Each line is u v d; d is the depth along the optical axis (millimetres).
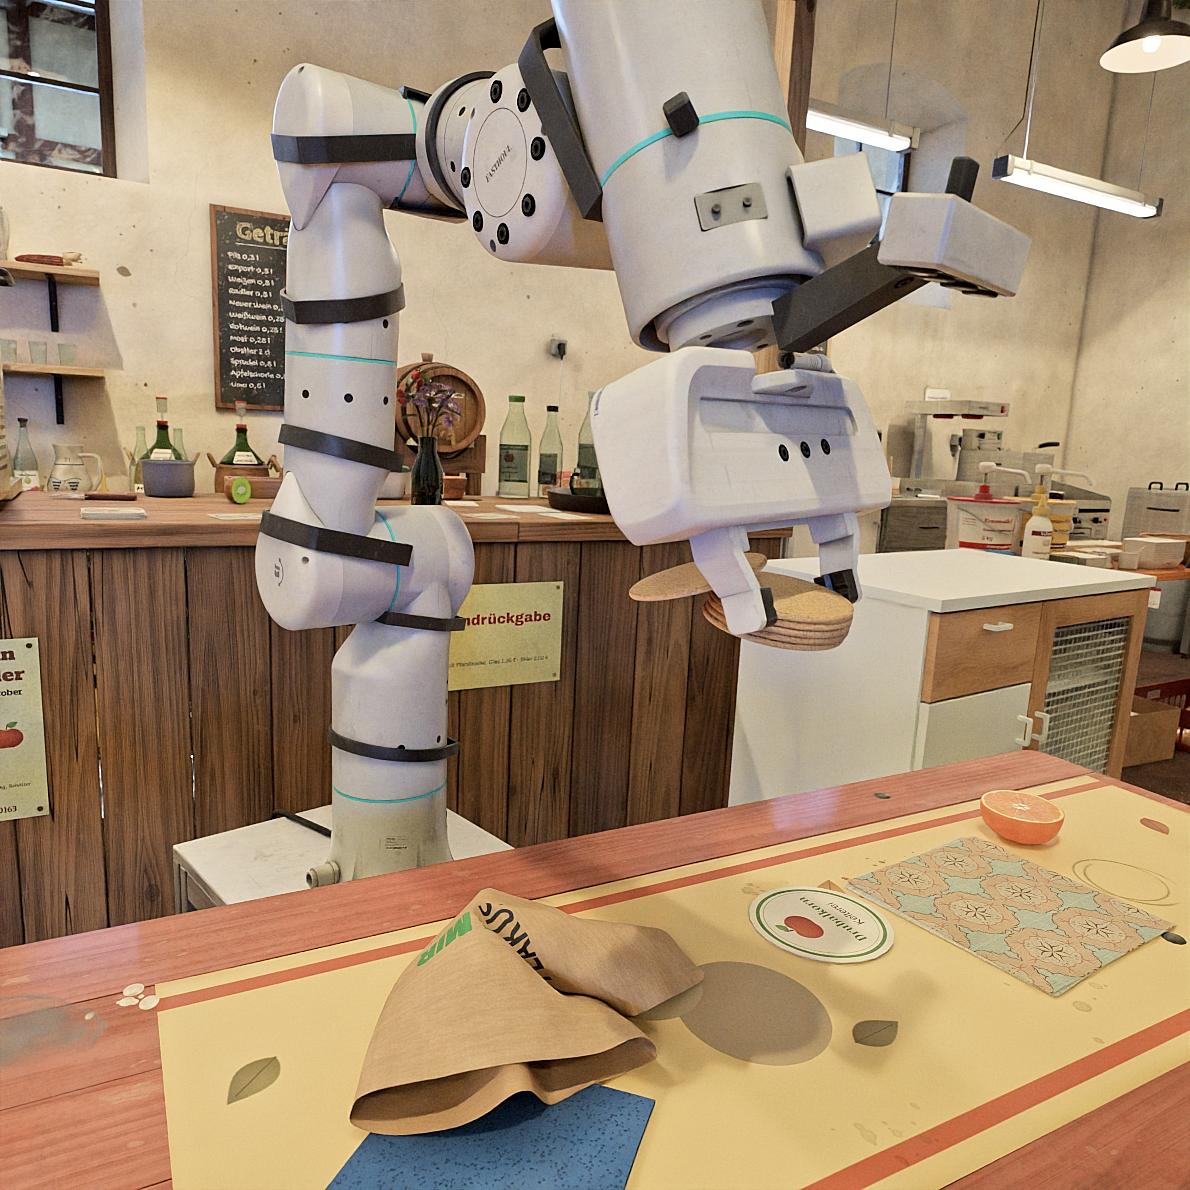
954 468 5621
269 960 596
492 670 1803
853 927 668
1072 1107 497
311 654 1627
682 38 393
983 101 5213
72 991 555
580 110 433
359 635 953
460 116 689
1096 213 5841
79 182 3216
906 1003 583
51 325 3241
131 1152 437
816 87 4644
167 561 1488
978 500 2926
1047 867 785
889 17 4785
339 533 841
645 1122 465
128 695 1496
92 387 3347
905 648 1517
